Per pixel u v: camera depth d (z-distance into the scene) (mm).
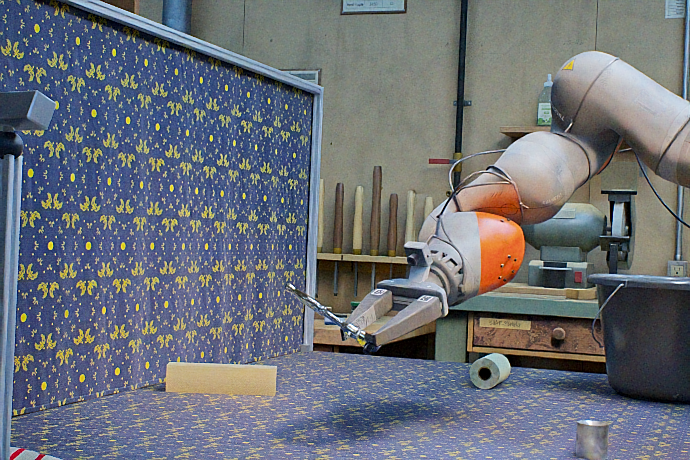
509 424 1890
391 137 3758
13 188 1042
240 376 2099
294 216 2836
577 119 1970
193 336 2347
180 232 2264
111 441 1601
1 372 1030
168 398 2021
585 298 2989
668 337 2197
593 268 3357
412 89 3735
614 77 1917
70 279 1909
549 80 3520
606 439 1620
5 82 1727
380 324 3392
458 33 3684
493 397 2205
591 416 2017
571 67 1957
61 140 1863
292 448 1603
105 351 2022
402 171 3743
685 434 1868
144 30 2083
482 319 3033
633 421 1981
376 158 3775
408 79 3741
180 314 2278
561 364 3552
